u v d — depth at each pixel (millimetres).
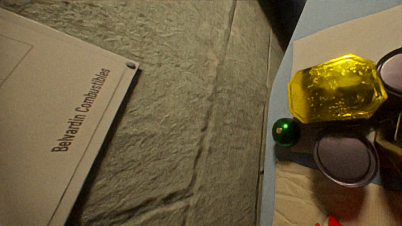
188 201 177
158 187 149
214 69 235
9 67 82
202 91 209
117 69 124
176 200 164
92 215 108
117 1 130
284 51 652
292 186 220
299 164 226
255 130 343
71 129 99
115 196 120
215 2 250
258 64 391
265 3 486
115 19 128
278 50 570
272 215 225
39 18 94
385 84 151
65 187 95
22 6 89
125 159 127
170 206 158
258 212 328
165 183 155
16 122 82
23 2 89
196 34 208
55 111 94
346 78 154
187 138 182
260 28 427
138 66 138
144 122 142
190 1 203
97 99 112
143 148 139
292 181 222
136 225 131
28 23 88
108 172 117
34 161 86
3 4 84
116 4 129
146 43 149
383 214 155
